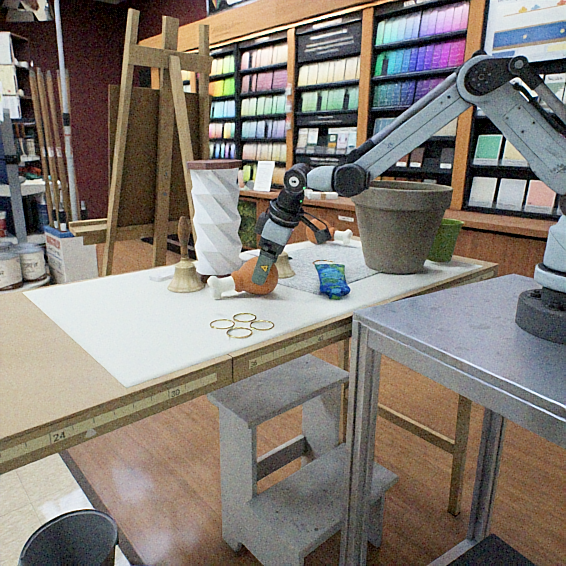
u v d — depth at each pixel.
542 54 2.402
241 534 1.323
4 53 4.834
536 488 1.640
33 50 5.701
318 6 3.242
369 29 3.114
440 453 1.822
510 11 2.481
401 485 1.648
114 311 0.882
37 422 0.531
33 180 3.451
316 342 0.822
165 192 1.801
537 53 2.418
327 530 1.143
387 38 3.073
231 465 1.300
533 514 1.524
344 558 0.959
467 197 2.838
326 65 3.506
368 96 3.219
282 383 1.344
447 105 0.748
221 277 1.053
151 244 5.544
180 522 1.476
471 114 2.699
